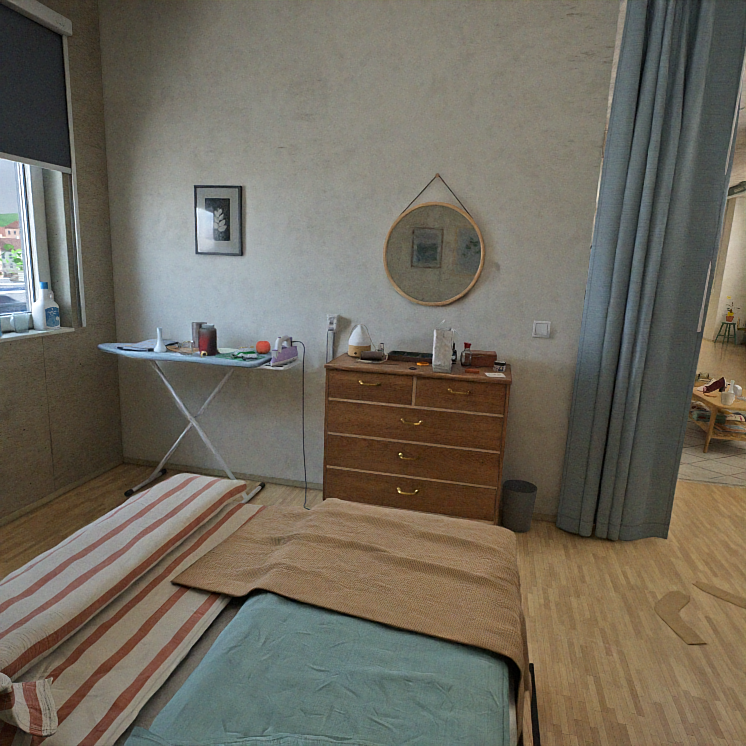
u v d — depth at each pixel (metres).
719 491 3.620
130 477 3.447
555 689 1.854
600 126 2.660
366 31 2.821
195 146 3.151
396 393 2.684
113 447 3.580
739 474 3.928
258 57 2.973
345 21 2.836
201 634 1.308
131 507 1.730
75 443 3.244
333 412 2.781
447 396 2.629
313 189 3.041
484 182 2.830
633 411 2.726
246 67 2.998
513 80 2.709
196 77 3.072
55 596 1.274
